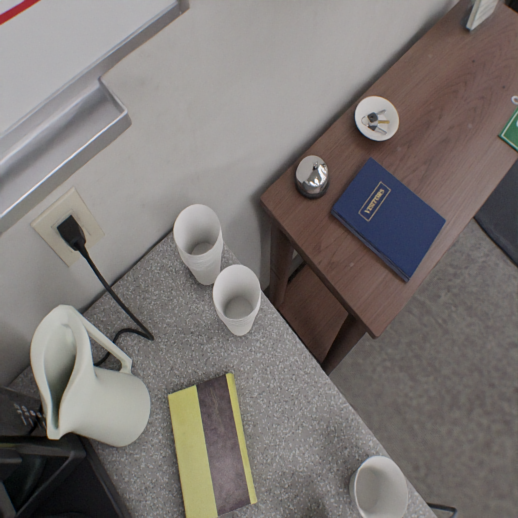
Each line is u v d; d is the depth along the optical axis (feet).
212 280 2.260
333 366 4.026
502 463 4.744
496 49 3.440
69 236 1.714
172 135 1.986
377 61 3.386
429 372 5.114
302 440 2.030
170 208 2.362
